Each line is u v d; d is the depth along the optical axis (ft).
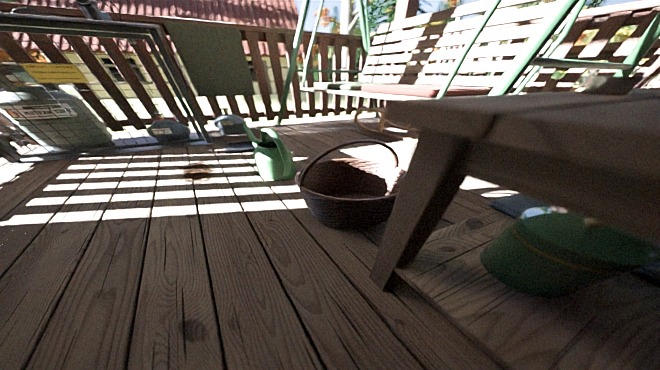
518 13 2.963
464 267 1.176
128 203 2.474
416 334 1.232
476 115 0.418
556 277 0.885
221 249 1.826
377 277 1.435
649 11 3.078
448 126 0.475
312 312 1.343
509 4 3.024
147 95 4.759
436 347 1.173
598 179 0.407
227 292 1.464
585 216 0.445
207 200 2.543
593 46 3.560
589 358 0.797
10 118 3.404
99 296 1.433
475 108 0.427
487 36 3.295
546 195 0.486
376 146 4.549
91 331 1.237
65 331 1.236
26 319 1.296
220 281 1.542
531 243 0.895
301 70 5.489
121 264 1.676
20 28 2.700
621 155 0.290
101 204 2.452
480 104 0.491
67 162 3.623
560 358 0.797
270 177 3.012
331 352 1.149
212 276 1.580
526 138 0.368
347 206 1.708
